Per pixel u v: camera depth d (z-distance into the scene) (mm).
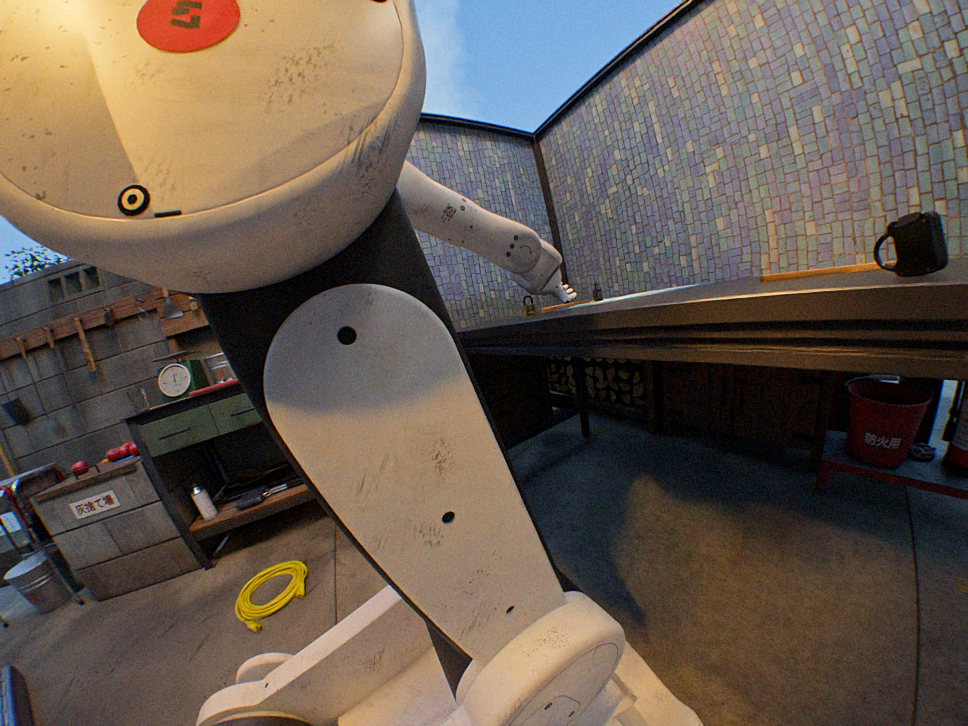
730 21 418
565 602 184
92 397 935
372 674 243
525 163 1206
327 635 240
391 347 108
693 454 1110
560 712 154
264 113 51
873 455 519
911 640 211
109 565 681
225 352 87
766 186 556
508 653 152
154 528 803
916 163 254
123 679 384
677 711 187
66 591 608
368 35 59
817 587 419
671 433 1305
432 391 118
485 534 139
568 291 718
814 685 260
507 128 1108
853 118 322
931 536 334
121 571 708
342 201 70
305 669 207
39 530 707
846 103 319
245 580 846
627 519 878
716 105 567
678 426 1377
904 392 495
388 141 70
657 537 765
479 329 552
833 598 377
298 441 93
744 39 419
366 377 104
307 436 95
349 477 104
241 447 1397
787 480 767
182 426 852
